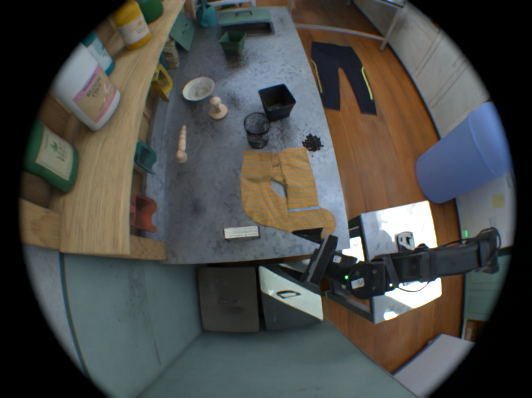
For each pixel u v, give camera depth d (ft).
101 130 0.793
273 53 2.568
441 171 4.042
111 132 0.787
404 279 1.146
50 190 0.729
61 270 0.824
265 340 2.823
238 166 2.181
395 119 5.508
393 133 5.390
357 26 6.715
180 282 2.830
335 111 5.499
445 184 4.084
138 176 1.824
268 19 2.779
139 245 1.509
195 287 3.432
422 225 2.292
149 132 2.012
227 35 2.401
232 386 1.518
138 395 1.078
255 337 2.986
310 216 2.064
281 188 2.131
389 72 6.005
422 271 1.094
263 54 2.562
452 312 4.219
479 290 3.485
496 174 2.544
